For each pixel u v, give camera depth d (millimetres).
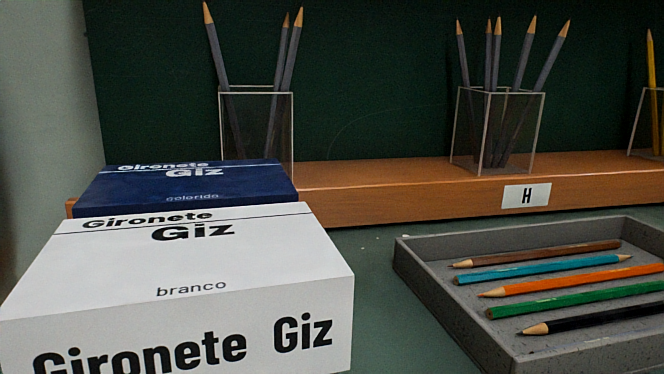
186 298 152
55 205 505
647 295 324
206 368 163
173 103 483
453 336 274
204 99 490
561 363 227
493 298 315
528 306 295
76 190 506
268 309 163
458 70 556
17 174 485
